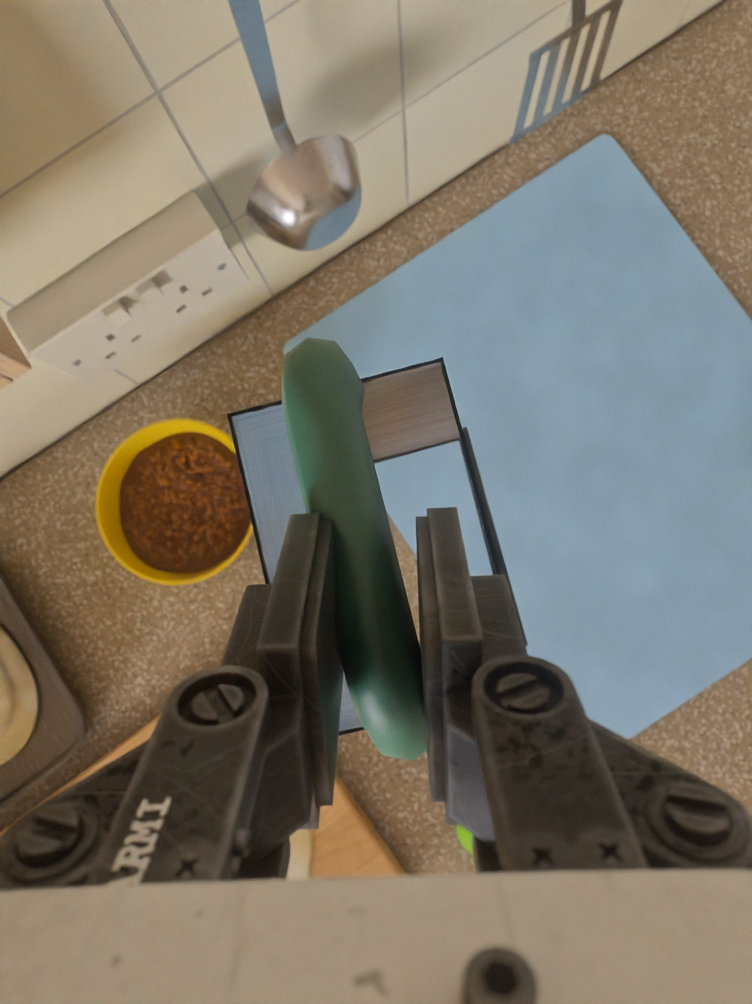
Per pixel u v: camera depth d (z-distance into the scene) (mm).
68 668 665
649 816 75
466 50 519
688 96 681
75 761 657
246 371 681
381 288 679
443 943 51
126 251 474
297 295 685
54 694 662
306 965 50
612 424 654
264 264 622
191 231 472
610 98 685
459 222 682
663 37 685
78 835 76
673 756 627
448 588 102
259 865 92
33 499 682
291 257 639
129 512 643
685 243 665
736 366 652
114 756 634
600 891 55
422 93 534
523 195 679
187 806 73
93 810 80
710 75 681
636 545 643
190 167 457
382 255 684
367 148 556
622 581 641
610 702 632
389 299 677
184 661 660
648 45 682
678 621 635
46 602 672
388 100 517
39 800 656
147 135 411
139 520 640
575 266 670
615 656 635
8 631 670
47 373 573
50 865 73
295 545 115
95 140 392
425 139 595
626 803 77
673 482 646
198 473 636
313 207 444
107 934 54
